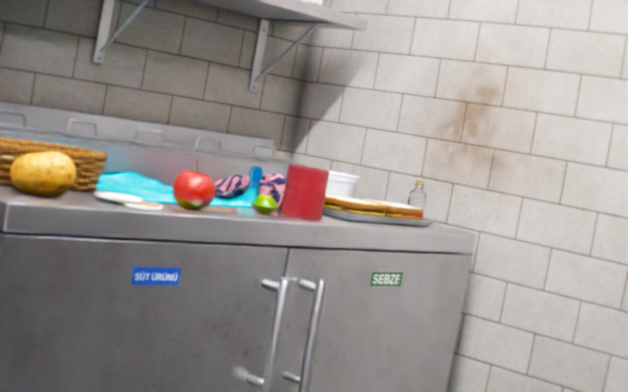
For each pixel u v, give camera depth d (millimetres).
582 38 2280
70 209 1535
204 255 1750
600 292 2215
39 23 2216
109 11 2339
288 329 1934
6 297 1475
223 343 1817
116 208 1617
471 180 2465
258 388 1902
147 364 1697
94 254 1582
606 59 2237
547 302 2304
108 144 2110
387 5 2671
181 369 1754
